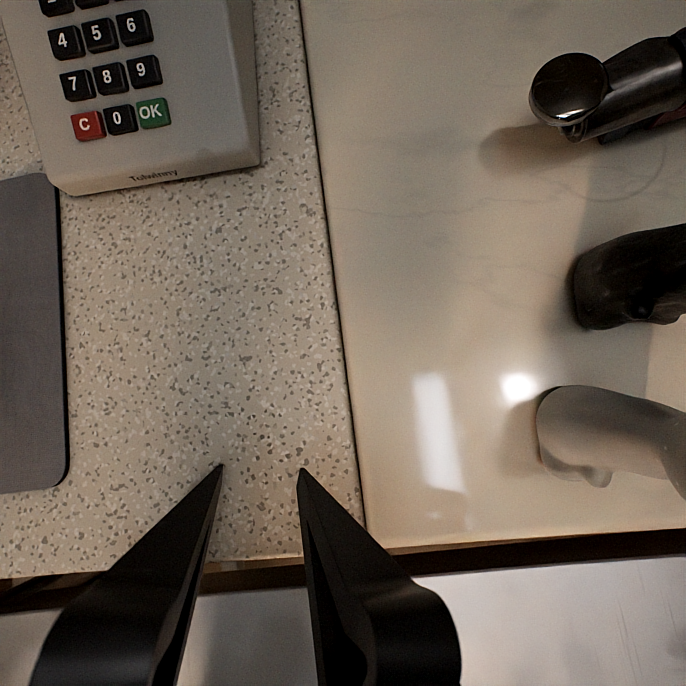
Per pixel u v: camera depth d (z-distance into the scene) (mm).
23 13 216
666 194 207
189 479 232
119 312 250
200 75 214
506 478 205
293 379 228
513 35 228
